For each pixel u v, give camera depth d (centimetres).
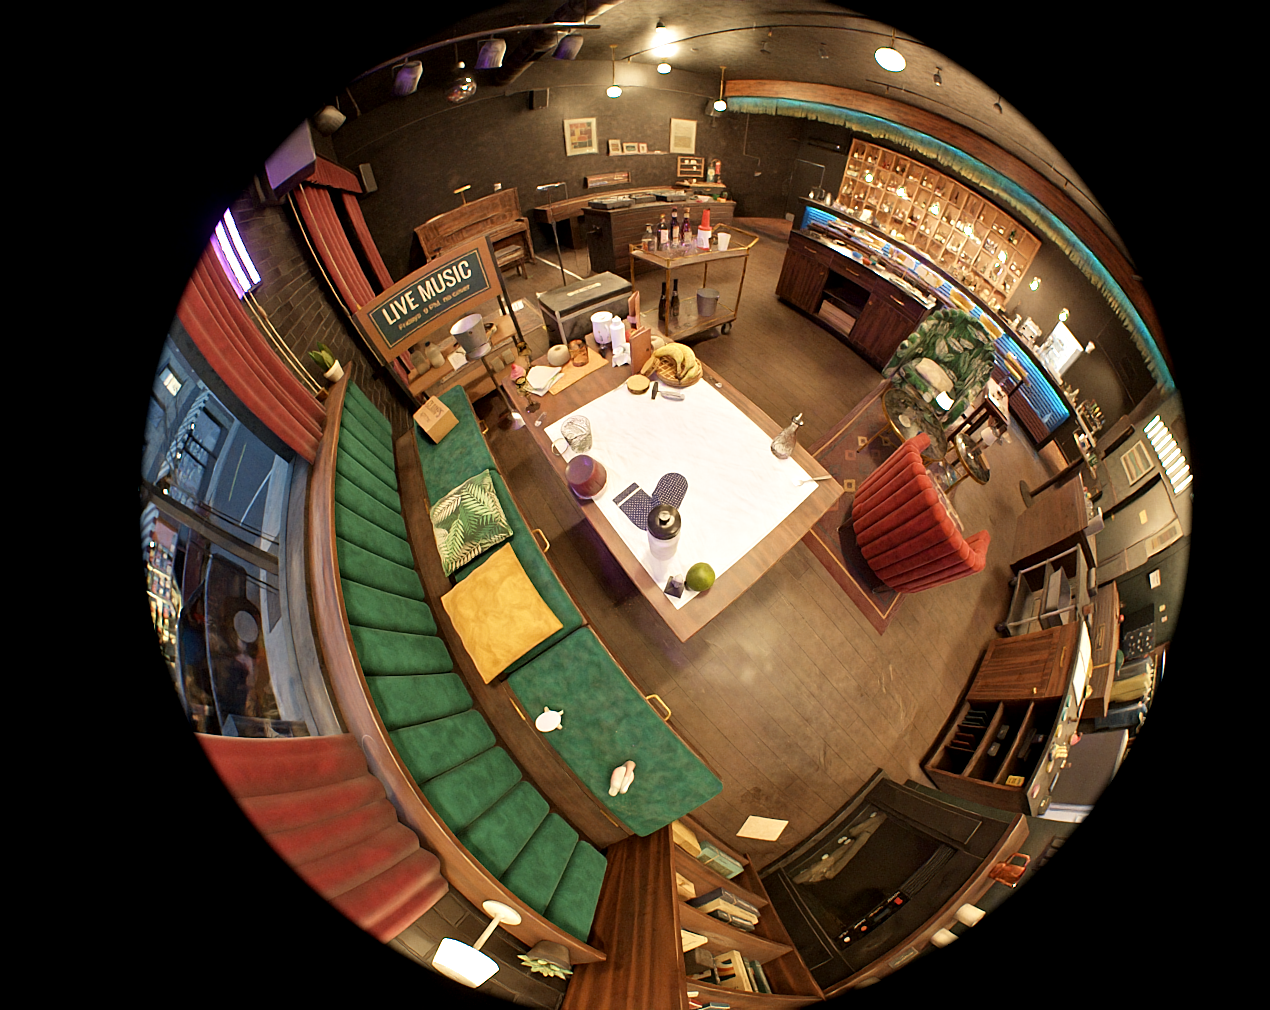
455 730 56.0
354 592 51.7
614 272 273.6
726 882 46.8
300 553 41.2
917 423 146.6
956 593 140.2
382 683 43.2
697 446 92.1
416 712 47.6
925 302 148.0
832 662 128.4
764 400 202.7
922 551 94.6
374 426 105.1
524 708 81.8
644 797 68.1
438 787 33.8
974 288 284.0
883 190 275.7
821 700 119.7
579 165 251.5
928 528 88.3
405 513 118.1
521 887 21.3
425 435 130.1
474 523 98.9
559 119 159.1
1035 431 209.0
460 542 96.2
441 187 164.1
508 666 87.1
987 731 63.4
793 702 120.3
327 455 58.7
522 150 183.2
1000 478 186.7
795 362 225.4
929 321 149.4
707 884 46.7
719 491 85.5
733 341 233.4
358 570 58.0
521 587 92.2
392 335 106.6
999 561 148.2
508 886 19.6
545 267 320.4
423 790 29.6
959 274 208.5
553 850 40.9
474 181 187.9
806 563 152.4
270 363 28.5
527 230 276.2
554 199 287.2
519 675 85.9
